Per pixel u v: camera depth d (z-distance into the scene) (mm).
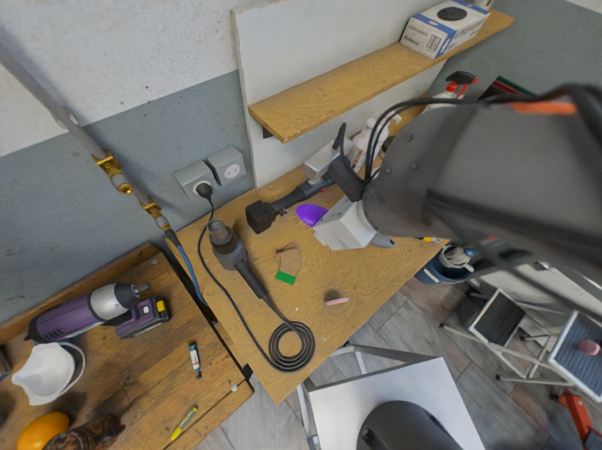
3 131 323
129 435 545
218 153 597
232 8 383
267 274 684
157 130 460
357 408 551
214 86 465
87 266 620
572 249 106
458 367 1391
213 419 565
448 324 1500
